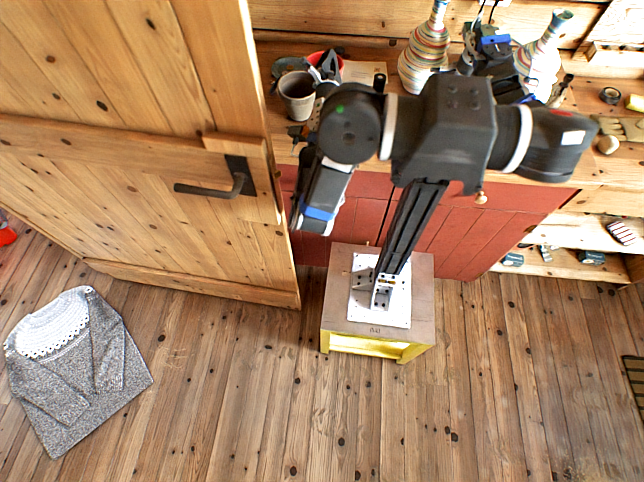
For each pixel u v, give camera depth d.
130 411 1.400
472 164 0.515
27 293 1.633
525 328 1.563
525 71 0.843
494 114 0.469
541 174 0.510
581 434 1.367
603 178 0.963
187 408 1.406
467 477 1.300
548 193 0.970
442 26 0.882
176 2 0.421
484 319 1.584
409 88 1.010
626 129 1.017
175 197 0.852
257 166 0.647
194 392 1.434
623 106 1.098
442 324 1.570
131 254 1.299
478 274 1.504
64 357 1.489
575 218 1.353
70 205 1.003
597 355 1.508
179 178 0.732
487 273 1.688
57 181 0.886
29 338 1.526
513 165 0.510
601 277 1.585
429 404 1.416
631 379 1.453
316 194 0.611
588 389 1.444
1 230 1.671
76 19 0.465
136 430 1.369
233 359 1.496
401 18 1.066
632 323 1.575
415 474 1.304
